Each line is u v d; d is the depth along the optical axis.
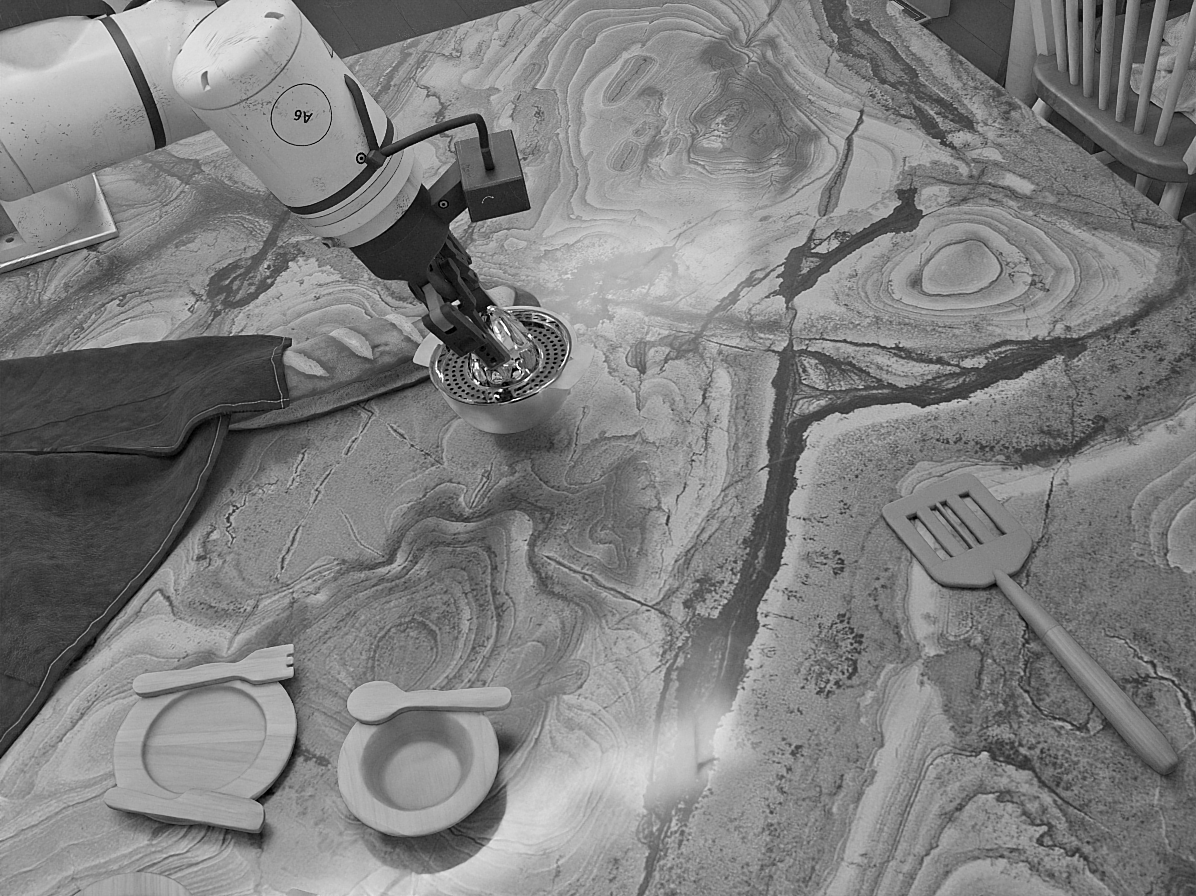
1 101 0.945
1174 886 0.902
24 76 0.954
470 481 1.182
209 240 1.435
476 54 1.662
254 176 1.511
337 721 1.022
